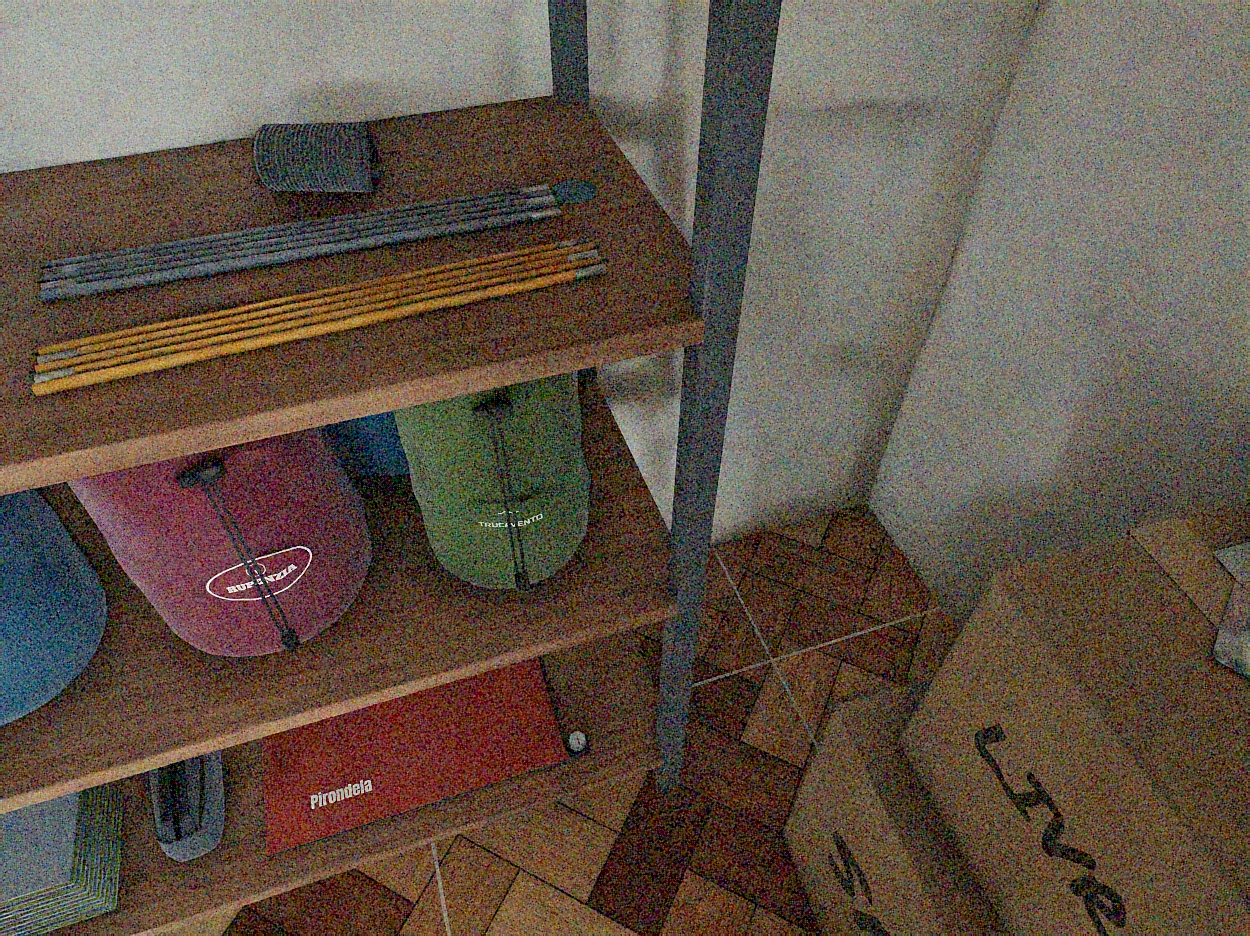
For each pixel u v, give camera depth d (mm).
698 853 1153
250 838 1053
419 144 756
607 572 869
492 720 1150
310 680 785
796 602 1436
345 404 528
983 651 662
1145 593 612
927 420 1336
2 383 532
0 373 538
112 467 505
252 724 755
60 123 714
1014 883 696
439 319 577
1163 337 887
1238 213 779
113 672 791
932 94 980
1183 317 859
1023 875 681
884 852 825
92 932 980
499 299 593
